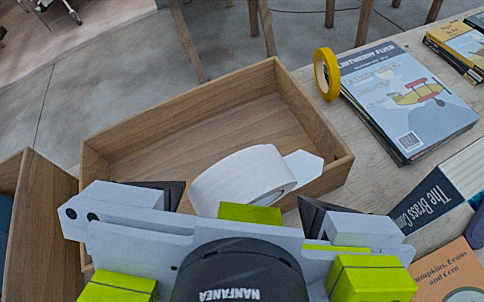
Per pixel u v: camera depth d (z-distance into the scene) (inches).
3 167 15.56
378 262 3.67
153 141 20.86
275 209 4.37
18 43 133.41
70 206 4.04
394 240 4.77
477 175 6.24
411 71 19.15
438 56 21.14
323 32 73.48
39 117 79.67
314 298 4.22
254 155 7.34
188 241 3.83
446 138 15.80
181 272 3.51
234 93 20.04
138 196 4.86
